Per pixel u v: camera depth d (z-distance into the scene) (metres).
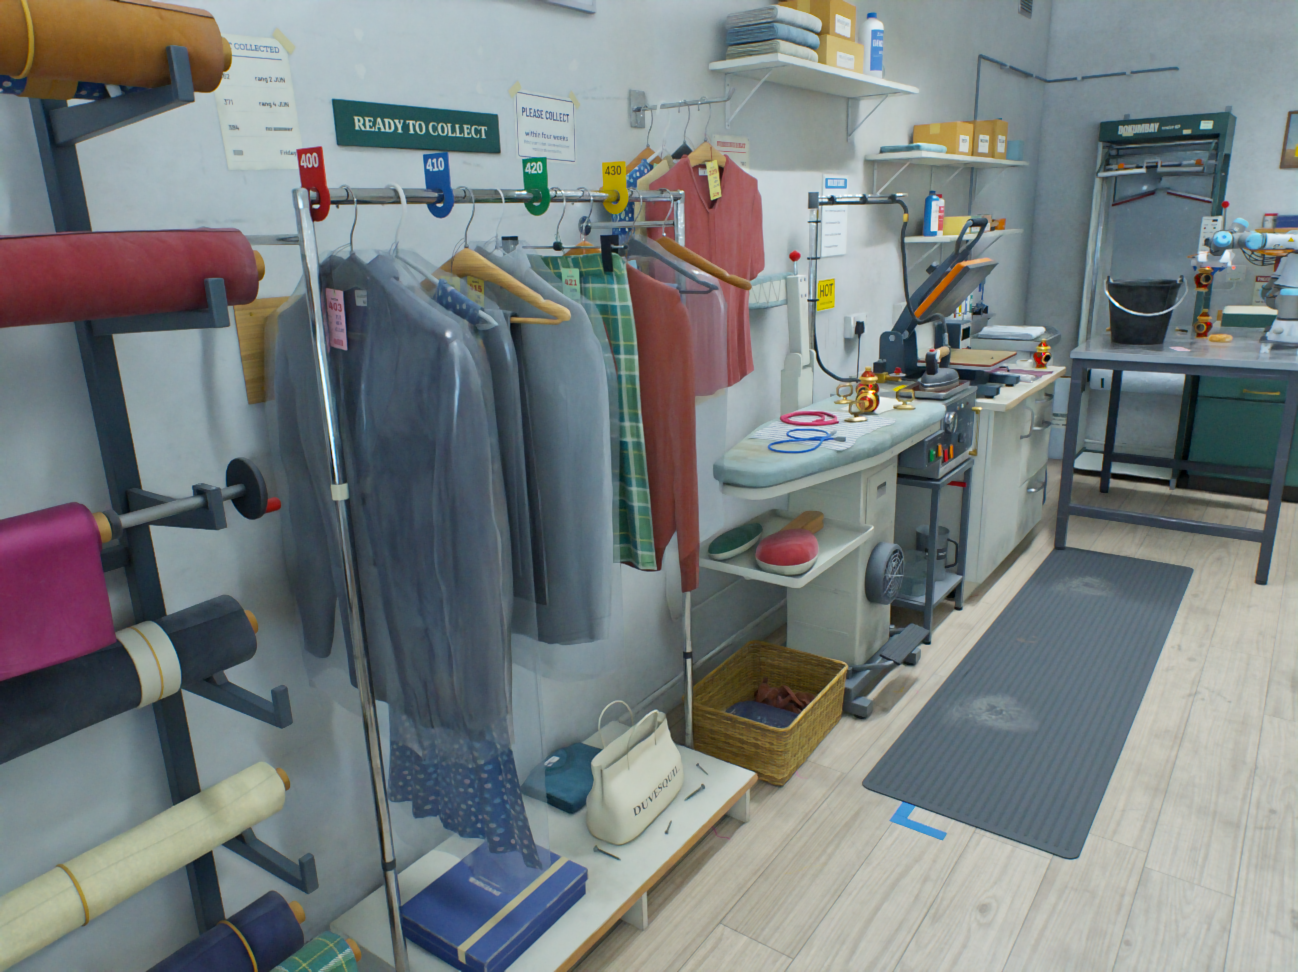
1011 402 3.392
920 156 3.388
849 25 2.836
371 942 1.834
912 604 3.306
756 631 3.325
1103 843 2.250
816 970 1.901
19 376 1.321
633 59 2.325
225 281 1.142
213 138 1.498
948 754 2.628
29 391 1.334
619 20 2.261
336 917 1.941
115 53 1.008
